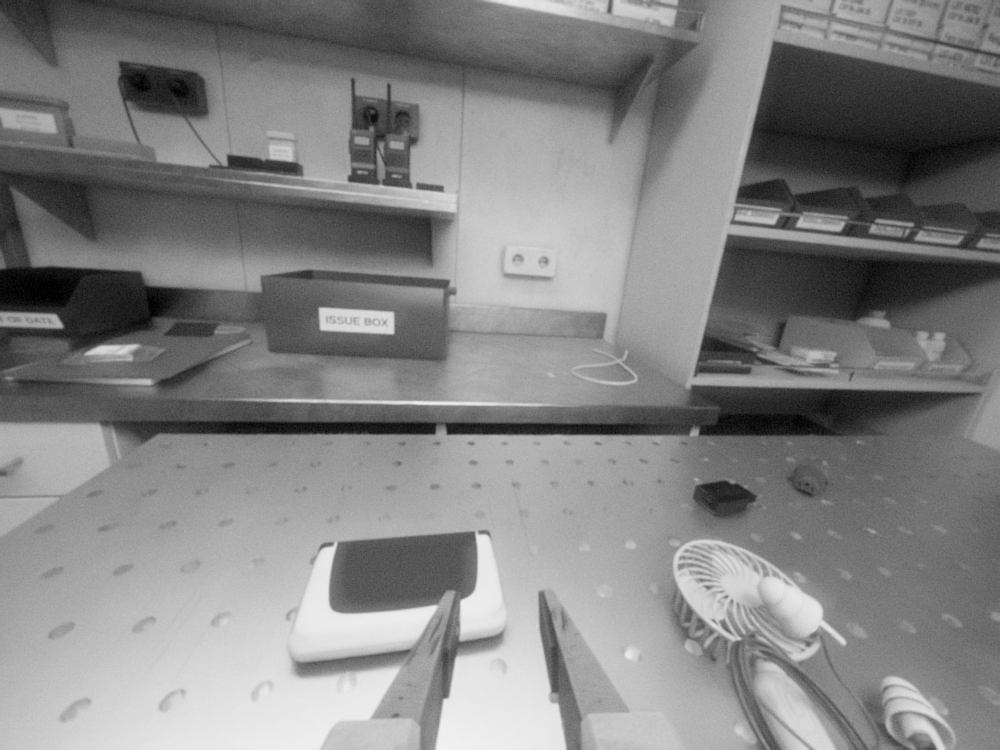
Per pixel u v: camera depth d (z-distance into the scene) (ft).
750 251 4.214
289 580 1.016
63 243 3.253
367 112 2.997
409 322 2.788
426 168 3.505
